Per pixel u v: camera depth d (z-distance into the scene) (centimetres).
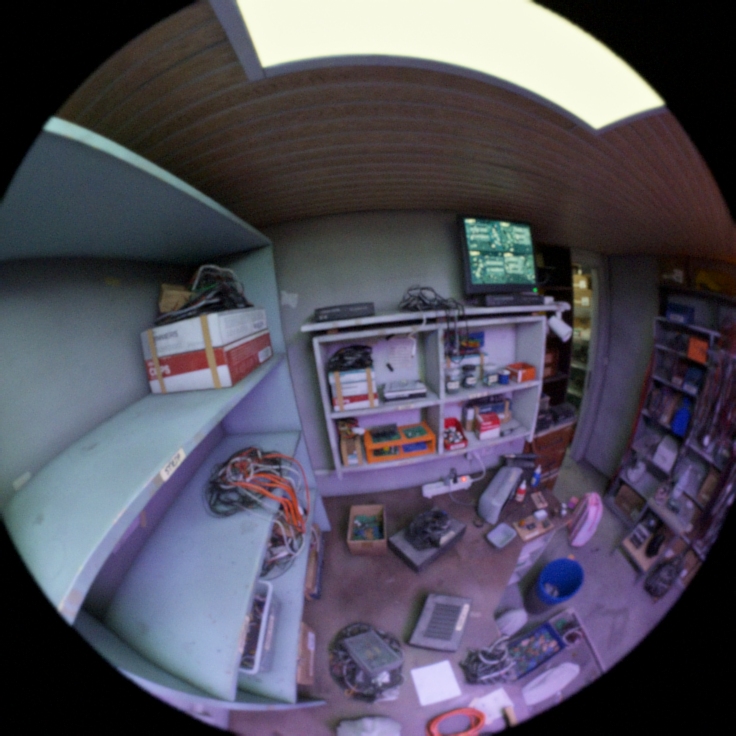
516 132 31.2
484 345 107.5
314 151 44.1
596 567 74.8
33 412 11.6
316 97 24.9
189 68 8.2
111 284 35.0
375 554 86.4
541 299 82.2
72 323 23.7
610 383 165.6
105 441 23.5
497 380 102.9
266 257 72.3
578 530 107.3
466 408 112.2
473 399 112.1
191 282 50.9
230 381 47.0
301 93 23.1
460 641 35.6
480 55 9.9
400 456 101.1
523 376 95.2
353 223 95.1
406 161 52.8
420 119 33.5
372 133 38.9
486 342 110.4
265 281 74.2
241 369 52.3
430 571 74.0
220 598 23.7
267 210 76.1
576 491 161.3
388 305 104.7
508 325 108.9
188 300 49.1
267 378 82.2
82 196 10.4
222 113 22.3
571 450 209.5
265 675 17.3
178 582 23.9
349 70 18.7
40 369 14.7
